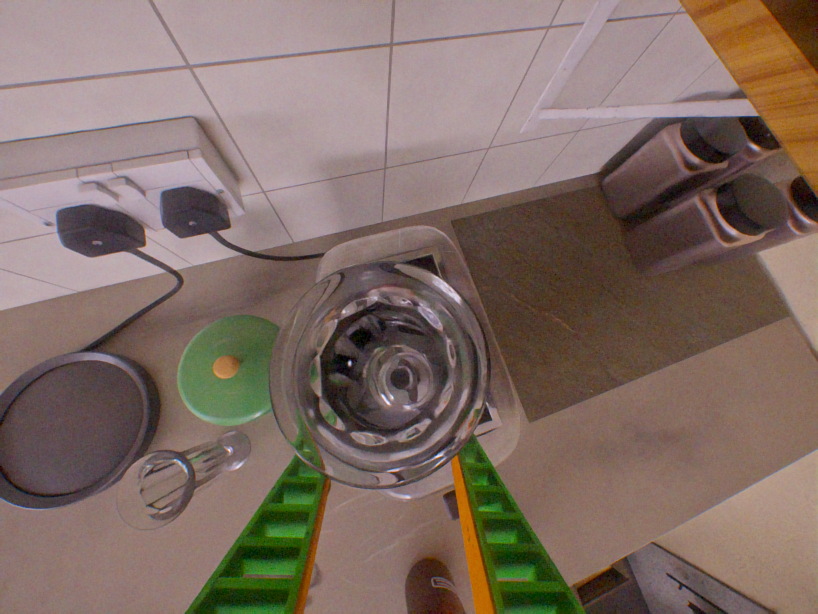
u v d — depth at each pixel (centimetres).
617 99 40.5
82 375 39.0
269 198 37.1
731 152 42.4
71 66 19.3
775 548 72.9
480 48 27.1
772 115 15.2
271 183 34.7
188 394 28.8
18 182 21.3
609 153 54.8
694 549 94.8
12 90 19.4
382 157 36.6
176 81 21.9
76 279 40.0
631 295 54.2
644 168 50.4
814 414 52.8
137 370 39.7
